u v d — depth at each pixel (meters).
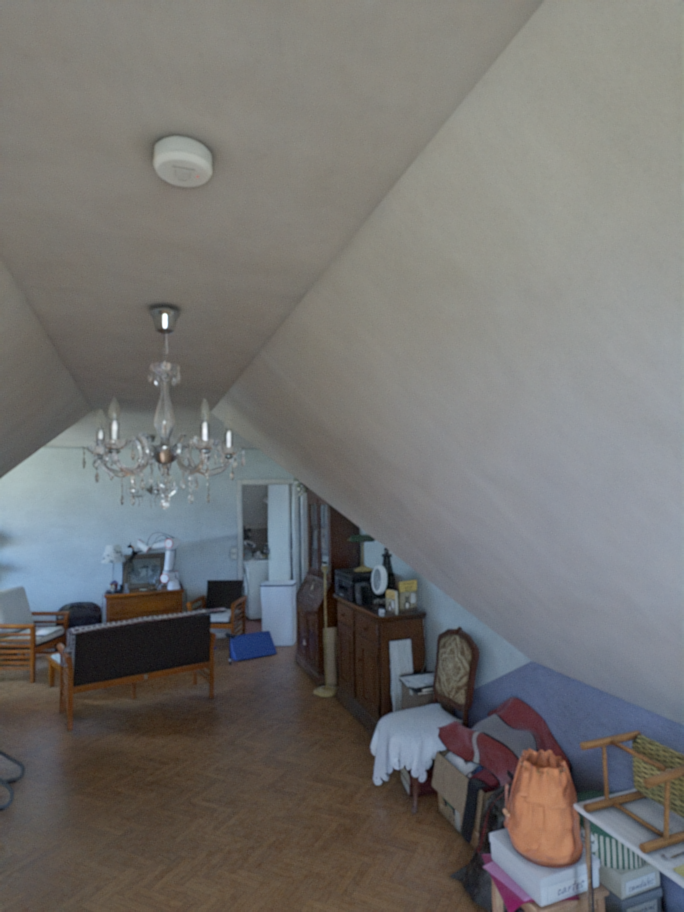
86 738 4.480
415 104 0.924
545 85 0.810
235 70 0.842
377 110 0.937
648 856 1.822
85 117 0.940
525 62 0.806
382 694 4.326
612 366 1.125
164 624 5.039
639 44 0.696
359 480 2.941
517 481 1.757
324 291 1.704
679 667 1.951
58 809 3.469
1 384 2.237
